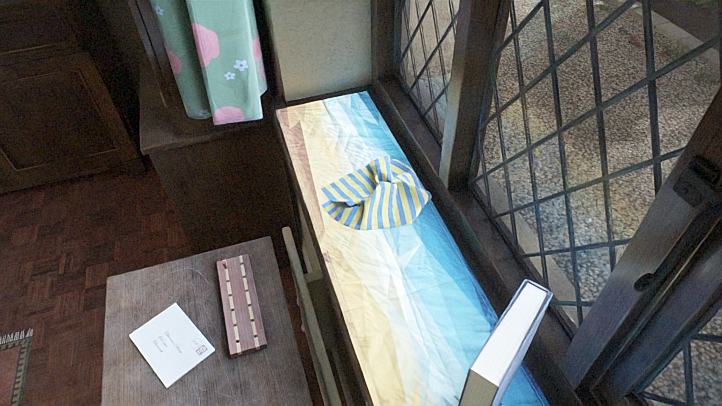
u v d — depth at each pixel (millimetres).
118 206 2385
